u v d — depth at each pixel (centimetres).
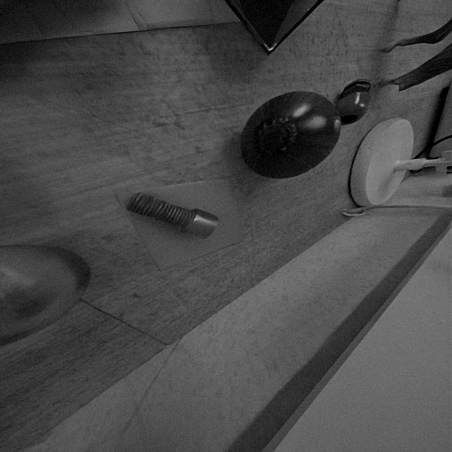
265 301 20.6
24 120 8.2
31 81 7.9
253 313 19.5
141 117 10.5
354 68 19.0
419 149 39.0
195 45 10.7
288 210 21.2
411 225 25.8
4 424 12.3
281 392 12.6
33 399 12.7
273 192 18.8
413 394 8.9
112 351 14.9
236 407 12.5
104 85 9.2
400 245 22.7
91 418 14.5
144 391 15.3
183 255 15.3
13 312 6.3
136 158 11.1
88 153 9.8
